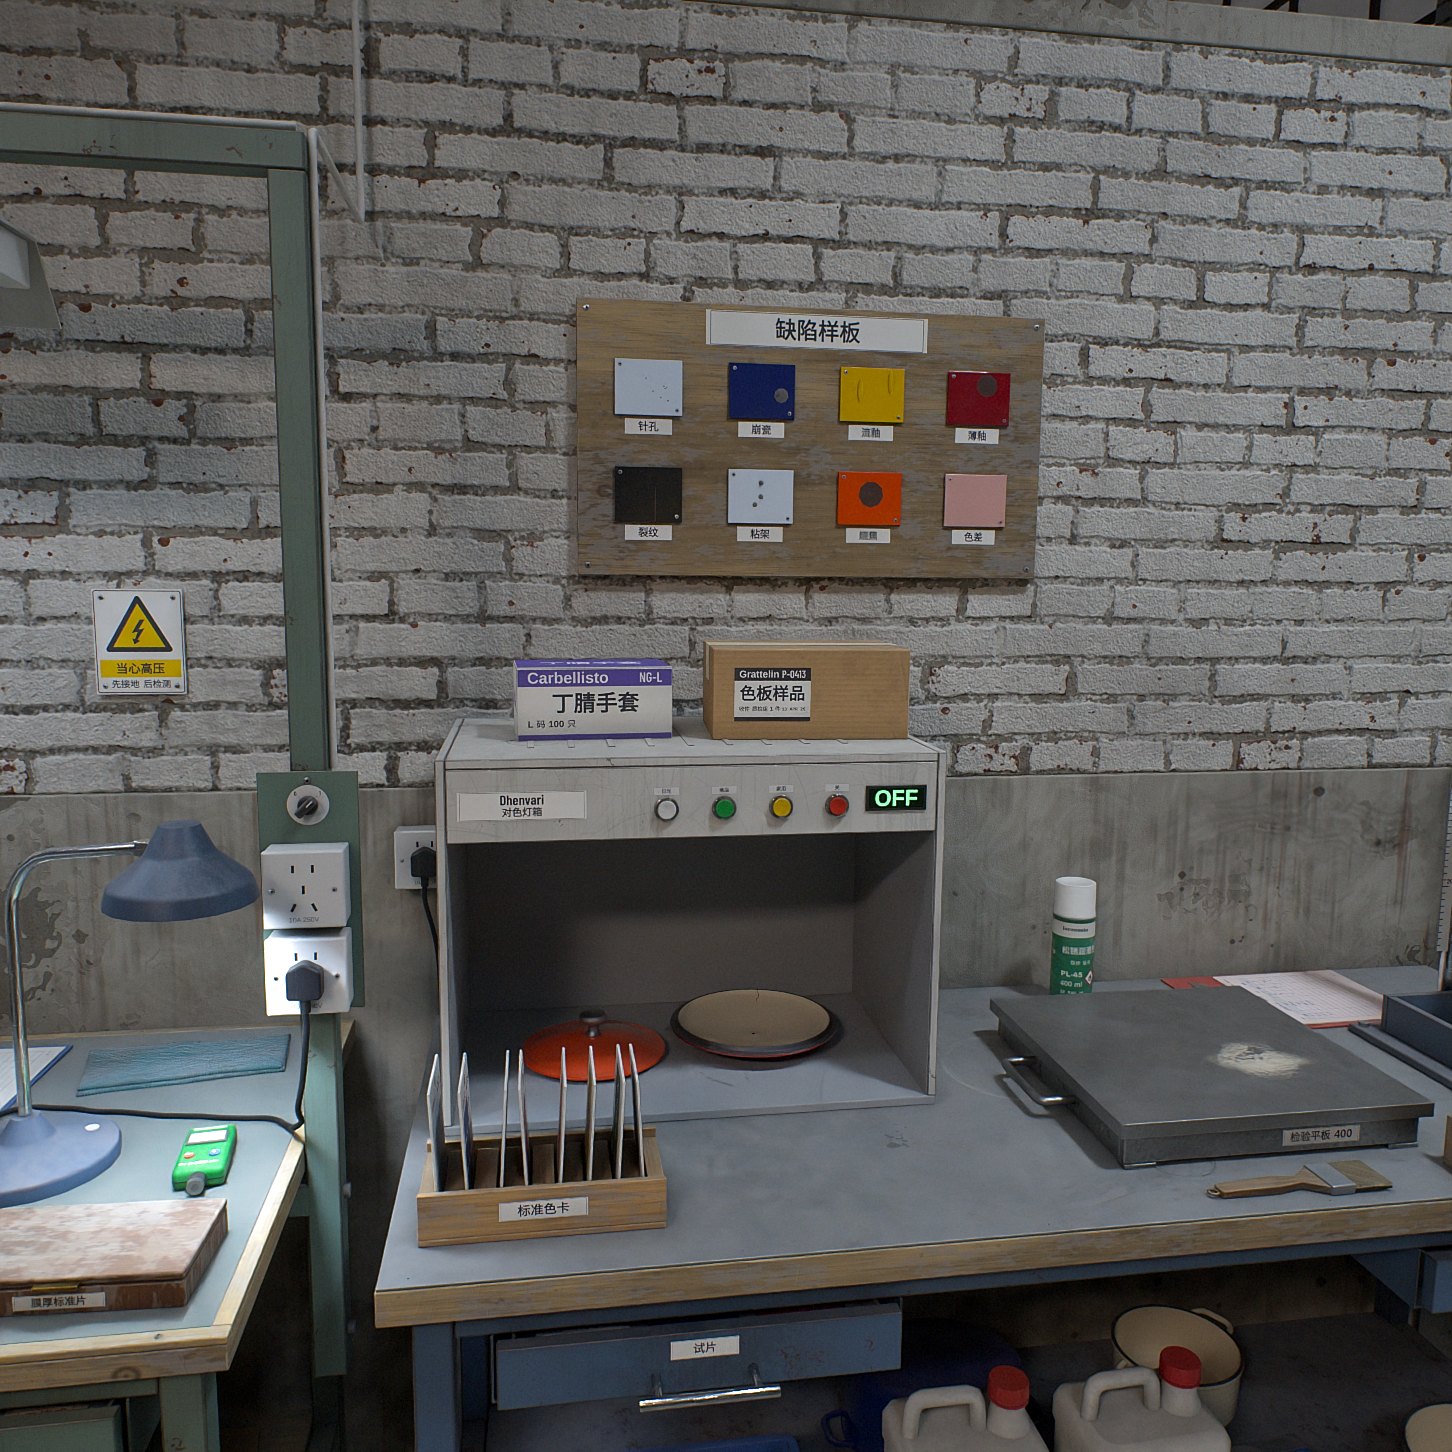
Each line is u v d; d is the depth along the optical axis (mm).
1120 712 1939
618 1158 1221
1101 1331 2084
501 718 1729
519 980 1784
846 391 1777
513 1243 1197
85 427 1633
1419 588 1997
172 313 1632
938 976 1494
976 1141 1419
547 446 1736
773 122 1728
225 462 1668
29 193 1585
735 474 1766
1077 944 1827
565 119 1682
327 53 1621
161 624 1676
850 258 1772
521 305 1705
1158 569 1917
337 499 1699
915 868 1547
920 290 1795
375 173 1651
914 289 1793
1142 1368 1535
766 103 1723
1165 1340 1966
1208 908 2009
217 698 1708
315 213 1276
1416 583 1995
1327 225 1886
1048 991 1925
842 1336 1217
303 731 1330
